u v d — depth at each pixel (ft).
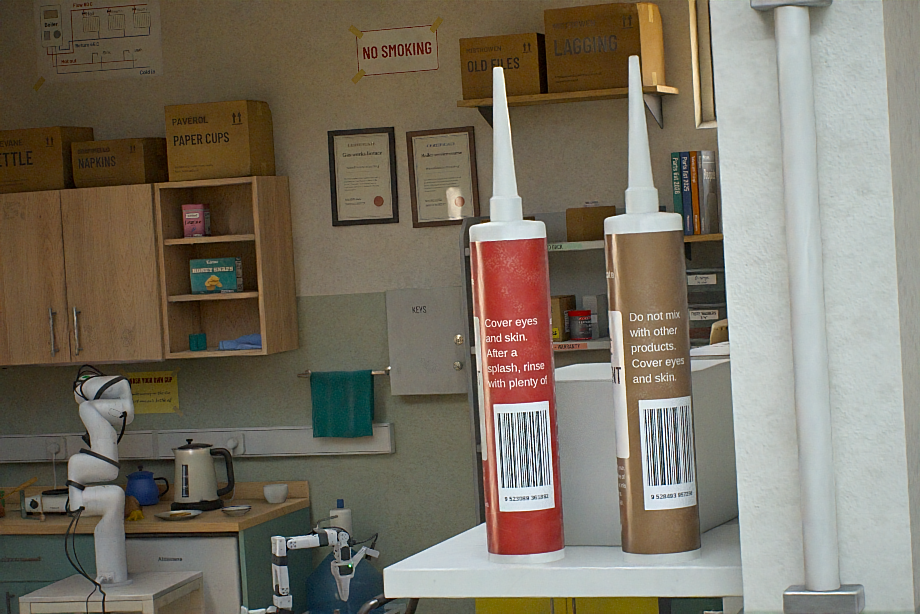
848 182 4.406
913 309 4.575
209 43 26.676
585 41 24.293
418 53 25.843
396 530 26.256
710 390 5.186
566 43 24.372
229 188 26.627
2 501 27.319
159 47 26.876
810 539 4.393
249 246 26.585
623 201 25.181
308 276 26.435
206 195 26.726
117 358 26.182
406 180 25.984
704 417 5.138
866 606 4.440
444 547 5.129
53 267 26.383
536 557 4.815
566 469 5.020
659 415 4.694
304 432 26.416
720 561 4.692
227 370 26.831
